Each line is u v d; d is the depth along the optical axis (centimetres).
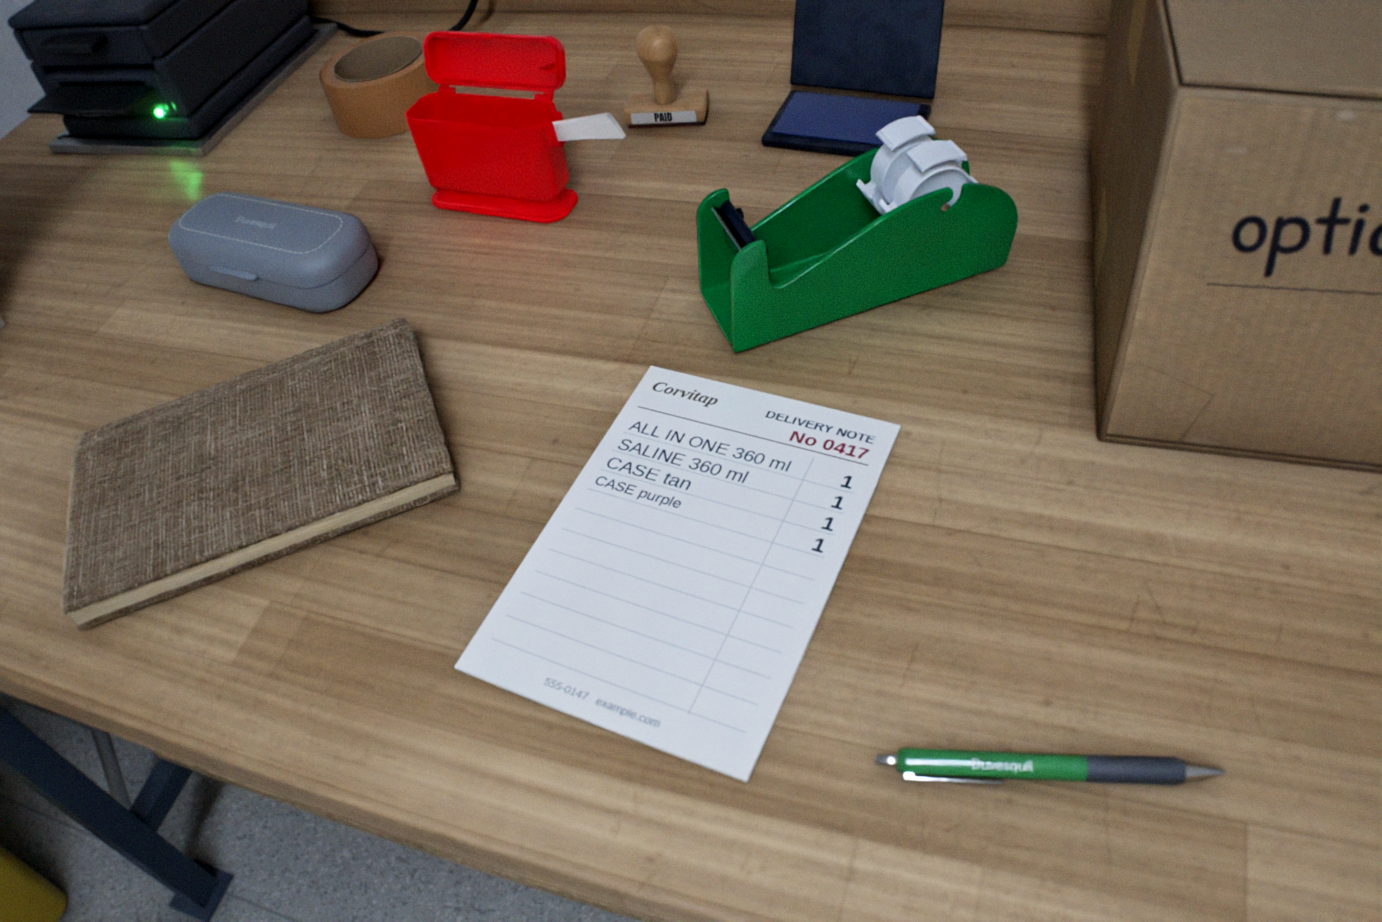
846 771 41.8
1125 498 49.0
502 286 66.7
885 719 43.1
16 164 90.9
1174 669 42.6
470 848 42.3
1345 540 45.5
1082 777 39.4
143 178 84.6
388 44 85.4
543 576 50.3
